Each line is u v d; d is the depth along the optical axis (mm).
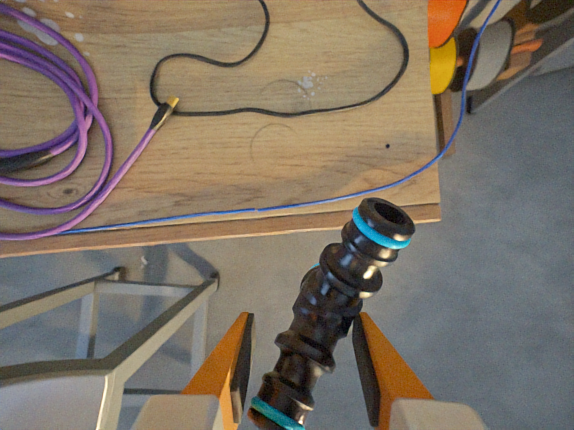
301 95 332
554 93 1198
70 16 334
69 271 1225
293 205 329
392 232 76
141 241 335
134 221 335
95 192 329
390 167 331
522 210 1200
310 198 332
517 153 1200
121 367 499
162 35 334
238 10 333
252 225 333
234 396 77
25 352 1227
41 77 335
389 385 70
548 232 1199
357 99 331
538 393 1201
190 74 333
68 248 336
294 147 332
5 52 328
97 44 335
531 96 1199
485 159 1201
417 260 1206
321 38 331
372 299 1208
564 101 1198
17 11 328
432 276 1205
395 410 61
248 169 333
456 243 1204
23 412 465
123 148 335
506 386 1203
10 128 336
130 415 1222
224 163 333
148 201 334
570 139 1198
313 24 331
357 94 331
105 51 335
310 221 332
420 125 330
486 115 1201
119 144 335
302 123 332
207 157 333
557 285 1199
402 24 330
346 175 331
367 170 331
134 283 1016
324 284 93
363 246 81
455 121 1203
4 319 743
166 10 334
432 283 1205
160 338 647
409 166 330
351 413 1211
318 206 332
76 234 336
